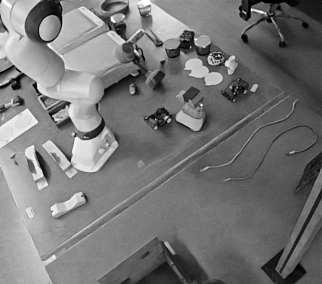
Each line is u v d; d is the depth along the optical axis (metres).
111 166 1.337
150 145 1.366
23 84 1.748
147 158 1.330
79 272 1.103
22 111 1.623
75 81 1.088
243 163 1.242
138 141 1.389
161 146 1.353
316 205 0.601
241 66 1.548
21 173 1.395
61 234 1.197
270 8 2.823
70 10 2.119
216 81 1.517
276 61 2.733
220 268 1.036
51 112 1.549
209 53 1.640
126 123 1.461
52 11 0.809
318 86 2.502
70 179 1.333
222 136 1.356
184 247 1.094
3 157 1.466
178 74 1.589
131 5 2.025
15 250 2.125
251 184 1.186
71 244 1.279
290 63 2.694
